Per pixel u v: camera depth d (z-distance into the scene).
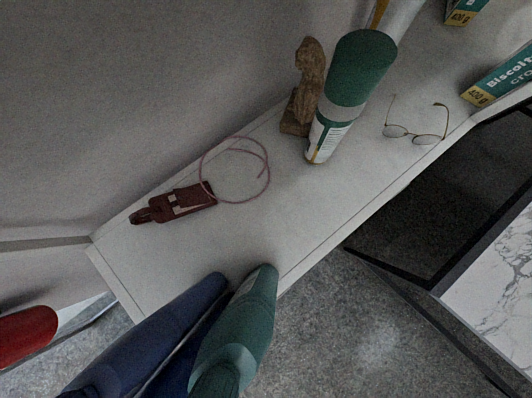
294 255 0.296
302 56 0.221
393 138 0.342
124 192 0.333
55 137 0.196
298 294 1.066
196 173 0.337
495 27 0.402
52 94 0.168
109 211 0.349
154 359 0.129
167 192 0.330
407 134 0.314
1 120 0.160
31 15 0.128
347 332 1.011
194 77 0.243
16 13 0.124
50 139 0.194
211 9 0.194
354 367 0.970
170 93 0.239
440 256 1.094
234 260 0.297
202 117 0.310
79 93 0.179
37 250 0.244
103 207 0.329
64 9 0.135
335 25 0.340
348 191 0.320
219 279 0.269
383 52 0.125
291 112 0.324
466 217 1.146
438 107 0.356
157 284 0.291
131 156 0.280
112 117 0.217
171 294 0.287
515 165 1.221
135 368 0.118
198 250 0.302
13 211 0.230
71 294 0.534
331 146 0.247
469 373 0.948
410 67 0.382
